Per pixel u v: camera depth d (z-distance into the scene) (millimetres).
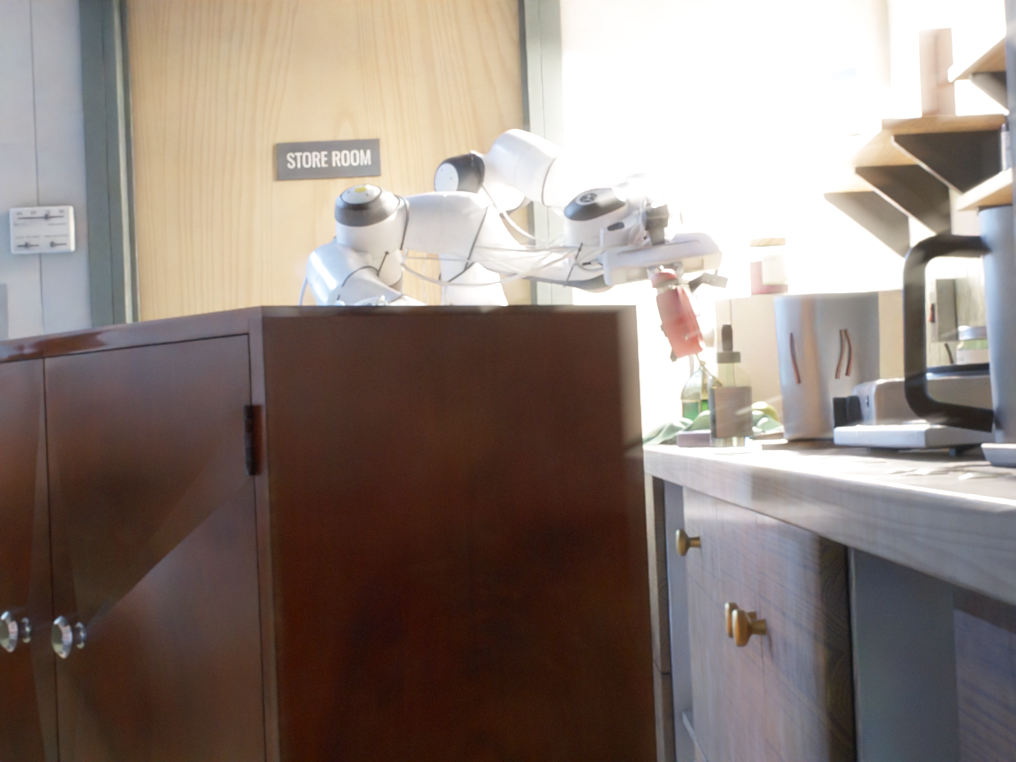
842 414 2190
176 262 5082
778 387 4468
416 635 1730
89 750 1893
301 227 5081
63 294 5009
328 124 5086
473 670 1758
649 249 4047
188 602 1758
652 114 5004
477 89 5084
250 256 5081
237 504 1697
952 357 4364
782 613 1840
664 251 4031
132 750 1834
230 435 1703
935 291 4334
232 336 1729
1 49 5023
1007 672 955
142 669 1818
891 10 4951
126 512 1834
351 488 1702
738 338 4471
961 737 1068
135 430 1819
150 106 5091
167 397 1777
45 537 1950
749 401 2507
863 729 1558
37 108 5019
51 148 5017
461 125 5082
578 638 1818
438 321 1754
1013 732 948
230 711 1711
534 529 1798
